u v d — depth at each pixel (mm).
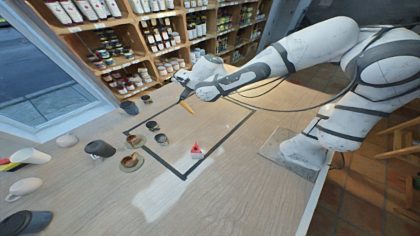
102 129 891
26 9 774
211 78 476
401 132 1596
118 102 1500
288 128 894
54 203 600
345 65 295
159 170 702
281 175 683
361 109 367
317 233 1105
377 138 1754
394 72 234
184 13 1306
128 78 1518
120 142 821
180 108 1033
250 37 2502
